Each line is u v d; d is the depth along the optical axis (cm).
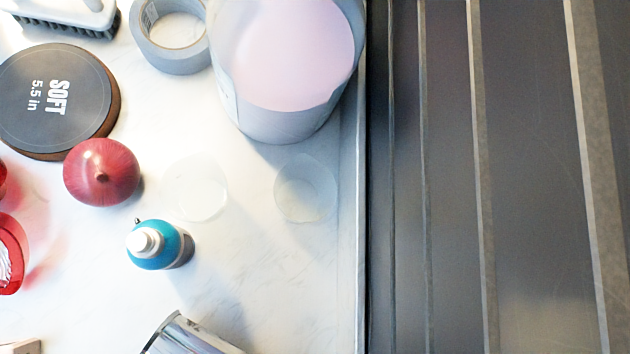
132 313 48.0
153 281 49.1
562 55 17.0
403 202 34.5
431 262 29.5
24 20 52.3
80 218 49.3
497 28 21.9
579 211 15.6
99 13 50.9
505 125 20.6
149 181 51.4
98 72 50.7
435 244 27.8
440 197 27.5
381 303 38.7
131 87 53.4
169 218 50.8
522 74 19.5
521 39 19.8
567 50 16.7
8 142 47.4
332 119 56.7
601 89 16.3
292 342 50.0
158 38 55.4
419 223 30.8
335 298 51.8
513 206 19.6
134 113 52.8
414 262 31.3
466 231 23.8
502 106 21.0
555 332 16.4
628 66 13.8
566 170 16.4
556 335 16.4
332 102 45.2
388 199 38.5
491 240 22.4
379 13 45.6
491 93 22.1
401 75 36.9
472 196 23.4
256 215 52.5
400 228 34.8
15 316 46.2
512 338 19.1
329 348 50.5
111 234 49.4
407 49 35.7
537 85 18.4
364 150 45.8
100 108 49.8
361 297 42.5
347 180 49.4
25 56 49.7
